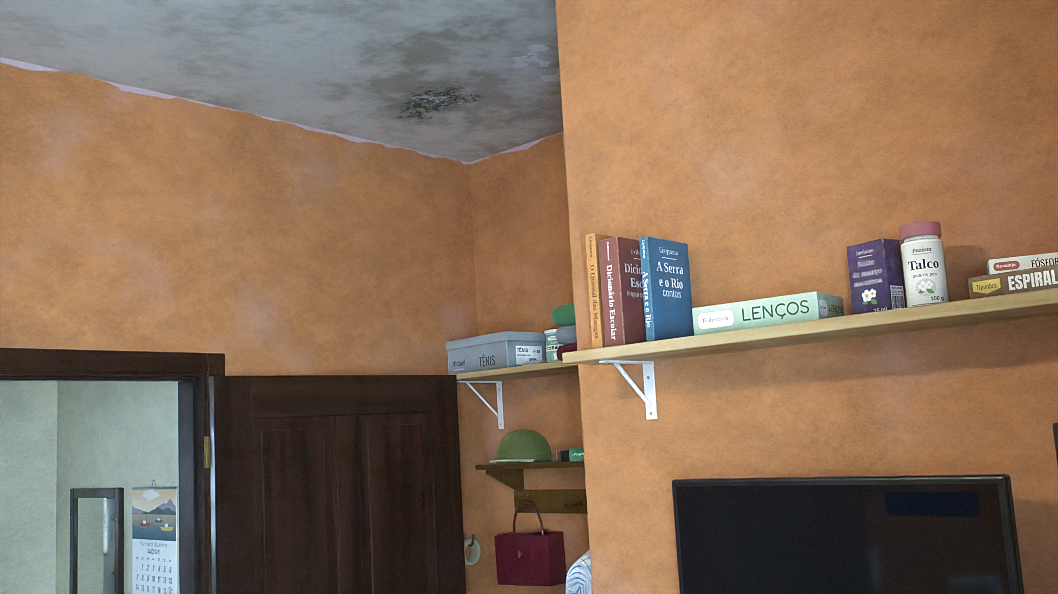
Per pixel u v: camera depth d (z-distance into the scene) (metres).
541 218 3.519
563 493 3.347
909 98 1.564
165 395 3.187
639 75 1.938
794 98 1.703
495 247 3.671
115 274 2.723
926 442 1.513
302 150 3.236
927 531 1.398
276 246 3.114
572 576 2.144
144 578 3.197
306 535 2.944
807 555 1.520
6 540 3.581
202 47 2.590
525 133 3.475
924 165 1.541
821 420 1.633
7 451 3.623
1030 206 1.431
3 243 2.521
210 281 2.931
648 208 1.903
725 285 1.775
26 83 2.617
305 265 3.184
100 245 2.704
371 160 3.444
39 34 2.457
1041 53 1.434
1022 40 1.453
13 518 3.608
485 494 3.626
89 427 3.563
